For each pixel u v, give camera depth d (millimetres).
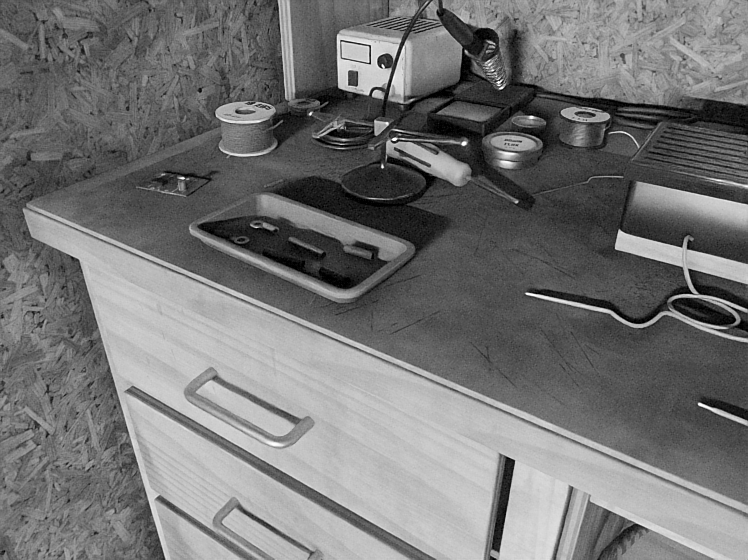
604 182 649
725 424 366
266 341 483
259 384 541
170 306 565
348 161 696
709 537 336
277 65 892
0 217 630
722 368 407
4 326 668
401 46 670
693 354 418
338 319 452
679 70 804
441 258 522
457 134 766
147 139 748
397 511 511
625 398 384
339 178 657
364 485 520
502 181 651
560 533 460
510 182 649
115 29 672
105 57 672
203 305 510
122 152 725
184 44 751
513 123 766
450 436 435
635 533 603
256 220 567
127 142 726
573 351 421
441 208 599
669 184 477
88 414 797
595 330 440
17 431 718
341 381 475
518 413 377
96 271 613
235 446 639
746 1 733
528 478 435
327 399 495
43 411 740
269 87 892
